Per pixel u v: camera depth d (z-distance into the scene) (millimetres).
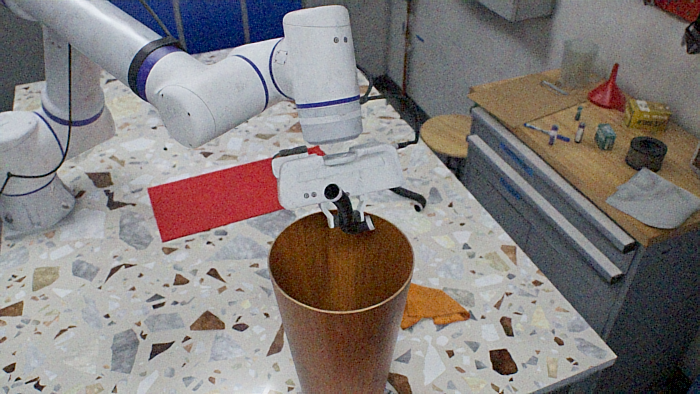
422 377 1259
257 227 1637
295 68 865
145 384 1246
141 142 1973
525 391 1231
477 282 1474
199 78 852
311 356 1027
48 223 1613
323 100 857
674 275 1598
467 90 2906
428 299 1403
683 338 1907
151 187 1775
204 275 1495
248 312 1400
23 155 1497
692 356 1963
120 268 1514
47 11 976
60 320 1380
